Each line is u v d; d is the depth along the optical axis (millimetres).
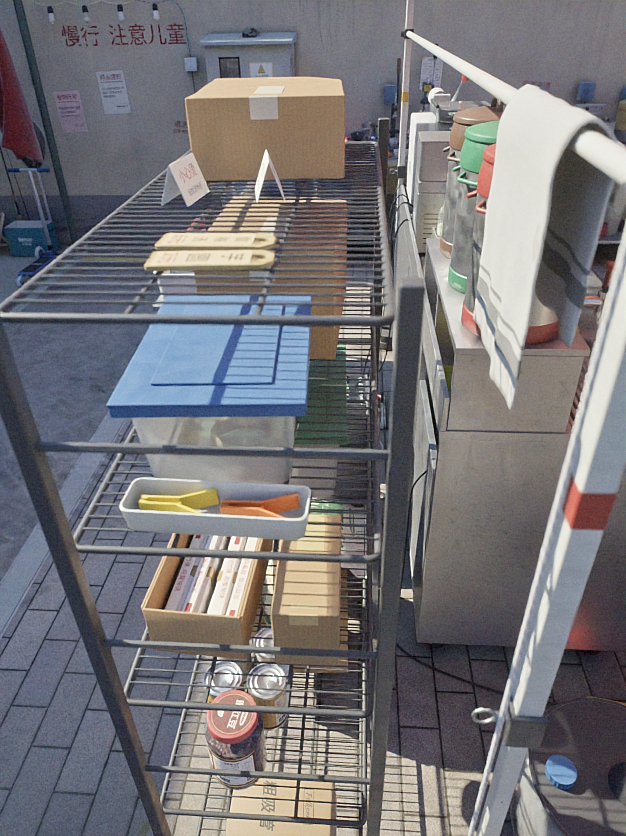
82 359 3579
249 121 929
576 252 650
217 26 4385
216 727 1043
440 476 1461
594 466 498
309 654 779
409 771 1617
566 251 694
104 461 2761
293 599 905
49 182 5077
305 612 884
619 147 487
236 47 4178
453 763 1632
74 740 1704
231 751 1055
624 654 1893
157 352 822
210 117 927
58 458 2787
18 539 2361
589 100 4483
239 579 1028
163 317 550
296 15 4316
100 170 4995
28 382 3368
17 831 1517
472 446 1406
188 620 919
